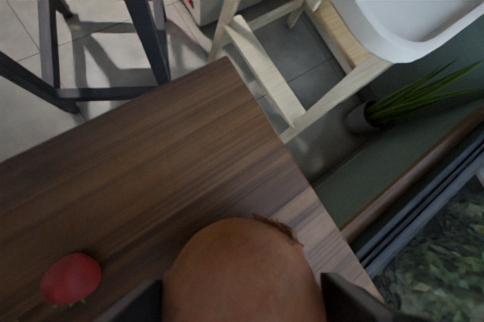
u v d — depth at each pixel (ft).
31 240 0.360
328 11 1.483
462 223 1.994
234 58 3.135
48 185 0.375
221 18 2.166
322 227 0.486
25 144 2.410
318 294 0.254
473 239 1.592
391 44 0.574
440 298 1.462
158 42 1.600
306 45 3.457
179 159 0.432
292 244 0.288
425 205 1.553
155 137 0.427
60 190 0.378
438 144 1.807
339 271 0.483
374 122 3.083
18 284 0.349
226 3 1.983
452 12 0.708
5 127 2.386
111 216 0.392
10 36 2.507
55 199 0.375
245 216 0.449
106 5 2.805
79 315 0.363
